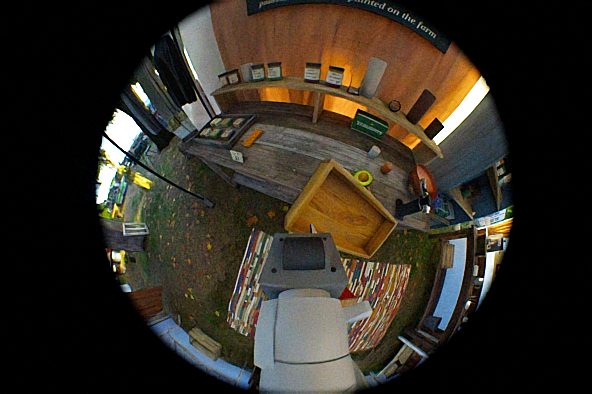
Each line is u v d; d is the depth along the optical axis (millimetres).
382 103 360
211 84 537
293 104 605
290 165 402
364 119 444
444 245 662
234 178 940
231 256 829
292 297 64
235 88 367
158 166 1175
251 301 656
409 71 190
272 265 95
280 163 403
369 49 198
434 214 614
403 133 547
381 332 411
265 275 82
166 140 1398
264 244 925
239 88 369
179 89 269
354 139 492
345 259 908
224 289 655
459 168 213
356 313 58
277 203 1094
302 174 390
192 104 594
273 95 647
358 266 873
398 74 247
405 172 443
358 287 774
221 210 1010
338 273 86
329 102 607
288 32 197
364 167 424
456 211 507
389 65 228
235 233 926
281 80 379
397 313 528
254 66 294
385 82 333
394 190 391
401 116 336
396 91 338
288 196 906
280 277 82
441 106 207
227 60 329
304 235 151
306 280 80
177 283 479
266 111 560
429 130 287
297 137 465
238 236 927
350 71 365
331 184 223
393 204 365
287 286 73
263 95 654
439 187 366
